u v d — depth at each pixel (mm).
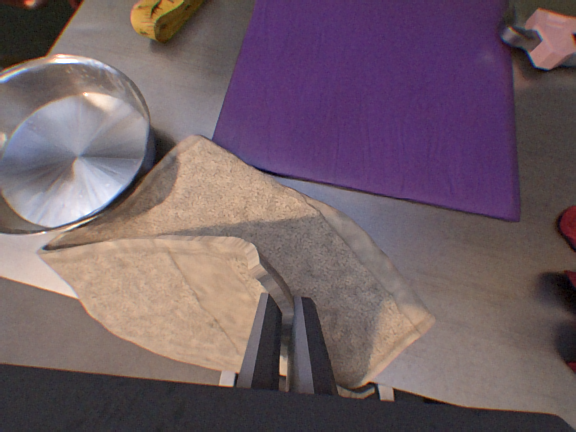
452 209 228
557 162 246
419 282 210
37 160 208
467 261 216
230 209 201
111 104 225
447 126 244
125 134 218
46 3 445
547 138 252
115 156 213
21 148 210
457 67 262
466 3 287
